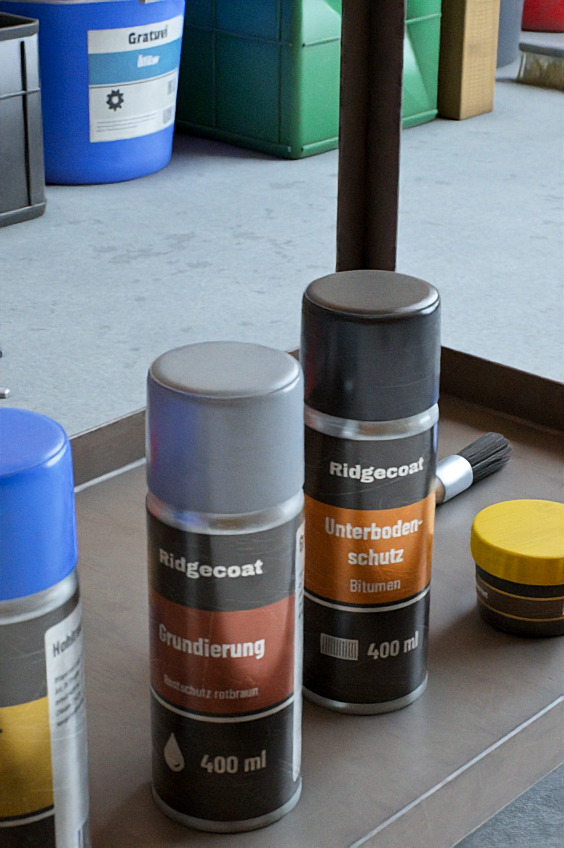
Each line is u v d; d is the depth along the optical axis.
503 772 0.759
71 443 1.038
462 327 1.688
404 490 0.789
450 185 2.139
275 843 0.741
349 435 0.776
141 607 0.923
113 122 2.097
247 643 0.712
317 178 2.163
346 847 0.683
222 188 2.119
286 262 1.864
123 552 0.979
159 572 0.712
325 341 0.766
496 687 0.855
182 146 2.298
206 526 0.691
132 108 2.102
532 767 0.779
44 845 0.670
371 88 1.158
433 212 2.035
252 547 0.695
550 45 2.617
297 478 0.702
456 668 0.870
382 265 1.197
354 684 0.825
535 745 0.775
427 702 0.842
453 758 0.799
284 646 0.724
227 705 0.722
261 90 2.235
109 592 0.938
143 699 0.842
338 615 0.813
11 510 0.611
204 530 0.691
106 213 2.021
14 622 0.627
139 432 1.080
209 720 0.725
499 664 0.874
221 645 0.711
